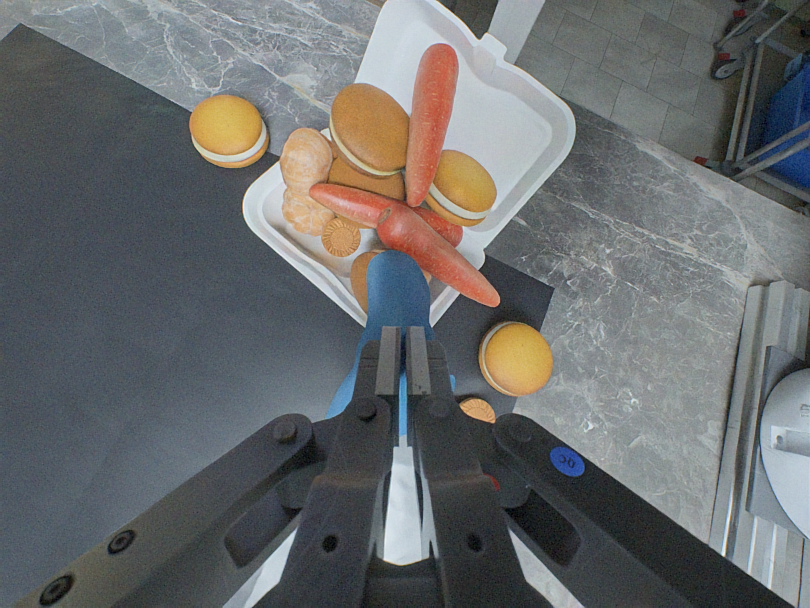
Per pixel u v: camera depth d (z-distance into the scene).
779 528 0.324
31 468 0.287
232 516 0.057
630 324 0.398
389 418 0.074
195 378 0.319
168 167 0.363
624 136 0.462
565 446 0.068
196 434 0.310
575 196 0.429
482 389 0.355
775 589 0.311
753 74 1.570
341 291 0.315
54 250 0.328
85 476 0.291
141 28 0.398
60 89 0.367
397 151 0.277
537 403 0.361
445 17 0.267
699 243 0.438
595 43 1.757
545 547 0.067
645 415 0.375
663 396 0.383
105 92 0.373
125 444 0.300
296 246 0.332
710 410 0.387
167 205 0.354
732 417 0.382
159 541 0.051
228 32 0.414
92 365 0.311
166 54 0.395
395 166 0.279
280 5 0.433
